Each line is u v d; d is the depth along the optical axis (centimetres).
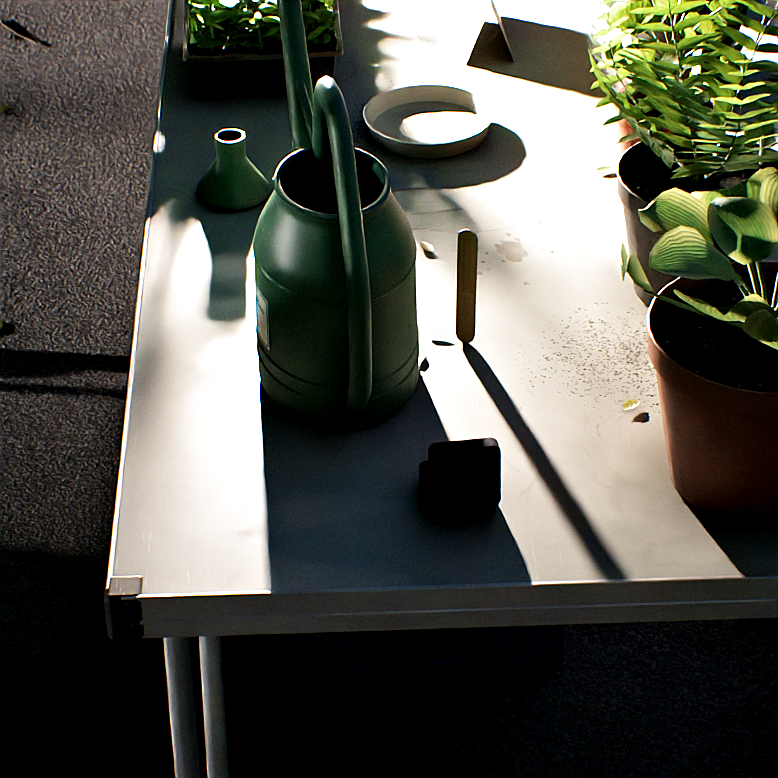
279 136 237.2
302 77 206.3
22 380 324.5
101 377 324.9
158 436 194.0
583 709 267.4
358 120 239.9
